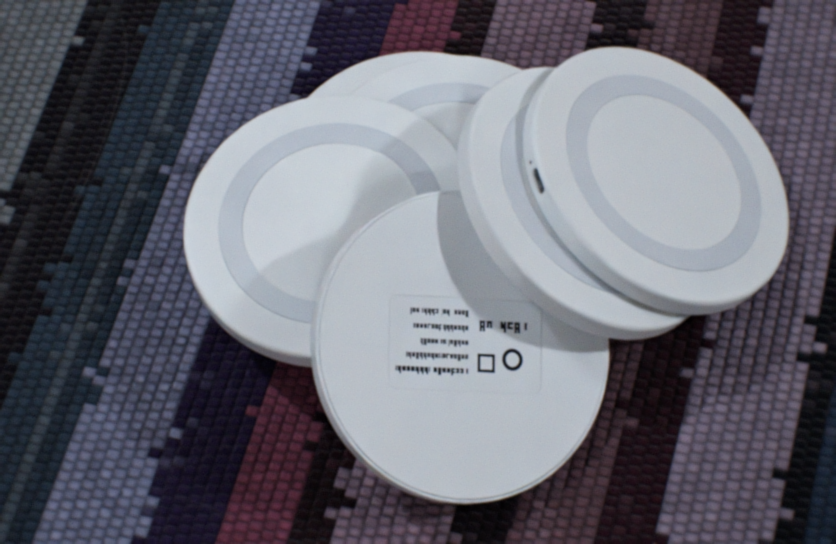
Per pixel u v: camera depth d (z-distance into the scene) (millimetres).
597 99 690
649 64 710
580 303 653
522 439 661
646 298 661
